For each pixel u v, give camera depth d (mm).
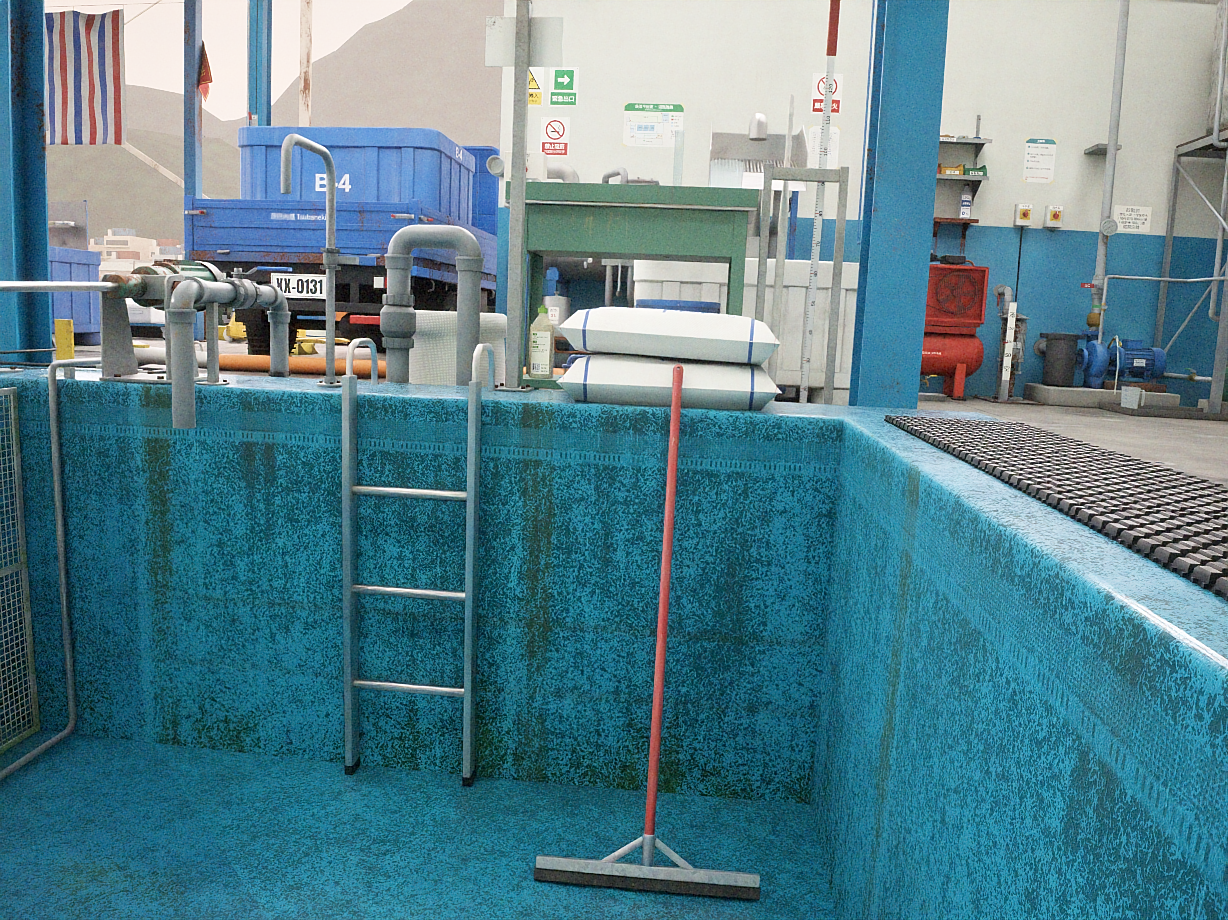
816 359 4554
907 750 1558
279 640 2701
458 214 6768
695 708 2613
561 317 5708
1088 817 857
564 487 2550
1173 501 1269
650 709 2627
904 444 1918
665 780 2656
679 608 2573
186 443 2633
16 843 2213
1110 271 6254
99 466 2672
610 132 6431
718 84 6313
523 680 2647
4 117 3201
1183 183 6117
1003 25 6076
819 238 3060
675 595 2568
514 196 2783
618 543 2560
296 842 2311
